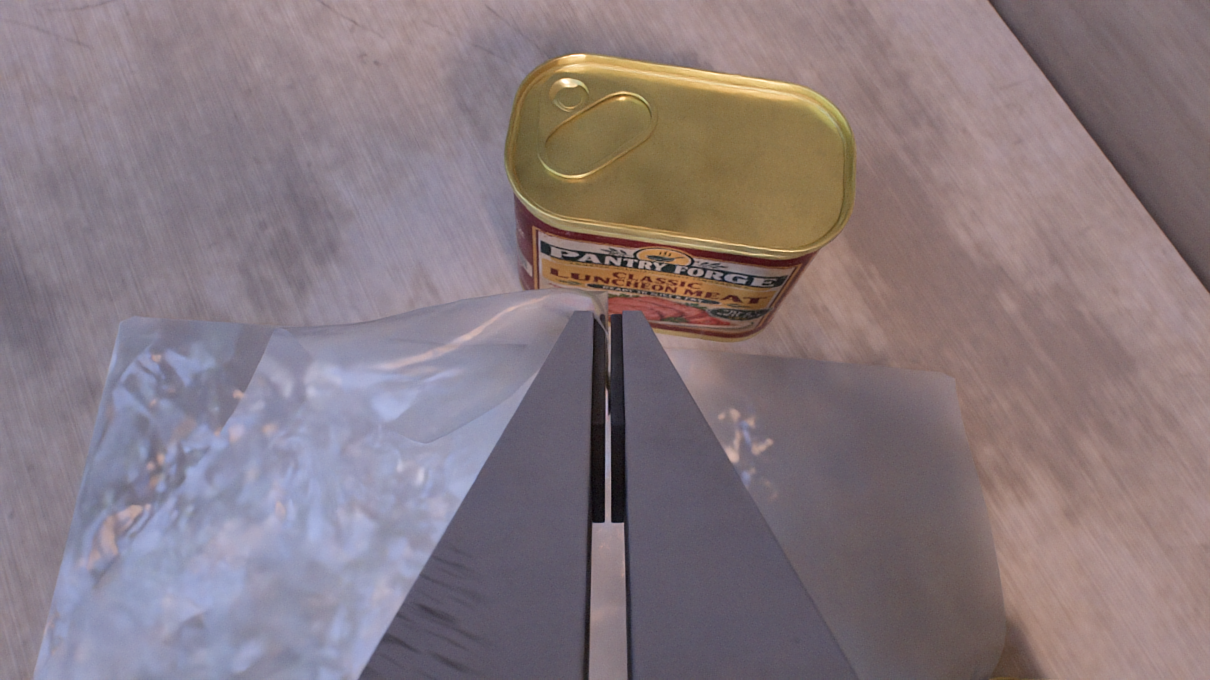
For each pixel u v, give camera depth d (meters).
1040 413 0.324
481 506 0.106
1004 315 0.336
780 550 0.099
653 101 0.261
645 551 0.099
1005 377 0.328
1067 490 0.315
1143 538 0.311
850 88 0.367
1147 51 0.333
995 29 0.383
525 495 0.107
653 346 0.140
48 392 0.301
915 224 0.347
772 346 0.325
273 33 0.356
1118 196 0.358
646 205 0.251
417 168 0.340
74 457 0.294
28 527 0.286
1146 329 0.339
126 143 0.335
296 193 0.333
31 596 0.279
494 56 0.360
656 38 0.369
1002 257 0.345
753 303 0.286
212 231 0.325
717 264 0.261
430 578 0.095
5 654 0.273
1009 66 0.377
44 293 0.313
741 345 0.325
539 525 0.103
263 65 0.351
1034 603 0.300
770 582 0.094
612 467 0.128
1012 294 0.340
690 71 0.265
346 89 0.350
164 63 0.348
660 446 0.116
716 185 0.255
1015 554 0.305
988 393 0.325
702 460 0.114
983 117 0.367
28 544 0.284
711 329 0.311
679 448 0.116
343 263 0.325
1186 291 0.346
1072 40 0.362
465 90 0.354
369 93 0.350
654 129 0.258
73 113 0.338
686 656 0.086
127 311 0.313
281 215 0.329
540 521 0.103
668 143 0.258
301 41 0.356
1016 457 0.317
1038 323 0.336
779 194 0.255
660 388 0.129
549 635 0.088
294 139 0.341
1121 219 0.355
